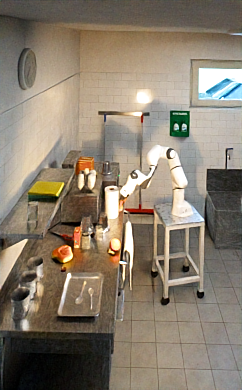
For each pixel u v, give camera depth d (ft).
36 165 7.989
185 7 3.840
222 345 8.389
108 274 6.818
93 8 4.192
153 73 13.760
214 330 8.821
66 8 4.267
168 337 8.582
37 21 7.597
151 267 11.226
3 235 5.595
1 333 5.461
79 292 6.306
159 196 13.879
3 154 5.978
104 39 13.760
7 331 5.460
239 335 8.687
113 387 7.315
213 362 7.938
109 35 13.756
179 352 8.174
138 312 9.352
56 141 9.956
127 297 9.890
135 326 8.891
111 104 13.812
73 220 8.655
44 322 5.629
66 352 5.657
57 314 5.724
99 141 13.844
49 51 8.958
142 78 13.786
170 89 13.790
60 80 10.315
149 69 13.777
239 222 12.231
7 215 6.167
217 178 13.831
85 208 8.647
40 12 4.999
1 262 5.984
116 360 7.934
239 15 4.798
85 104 13.816
